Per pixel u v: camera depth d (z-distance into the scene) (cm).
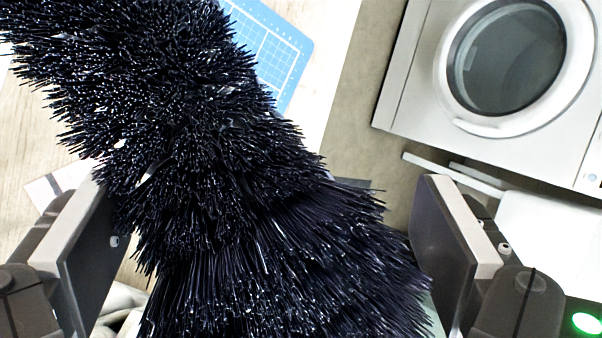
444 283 10.4
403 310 11.5
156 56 12.8
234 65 11.6
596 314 8.6
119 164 11.0
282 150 12.0
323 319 11.5
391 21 188.5
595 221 156.6
